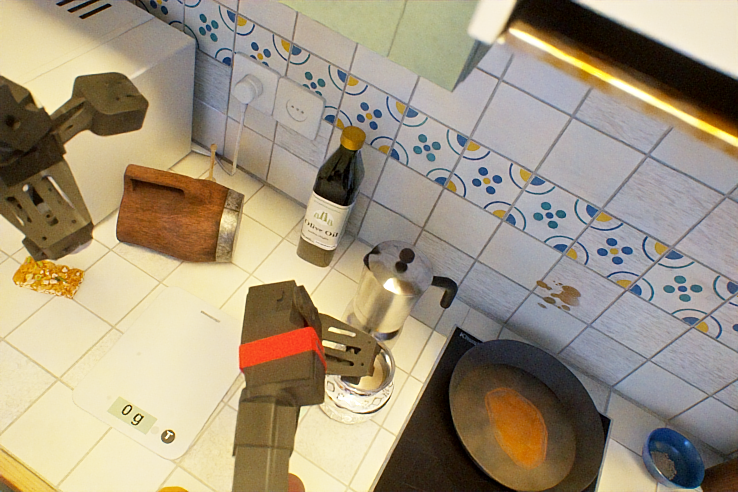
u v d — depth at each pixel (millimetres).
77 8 874
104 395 756
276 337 488
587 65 257
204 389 792
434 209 924
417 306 987
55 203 448
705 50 229
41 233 436
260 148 1038
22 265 853
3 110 375
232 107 1009
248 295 528
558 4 291
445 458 821
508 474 822
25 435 722
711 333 811
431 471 805
